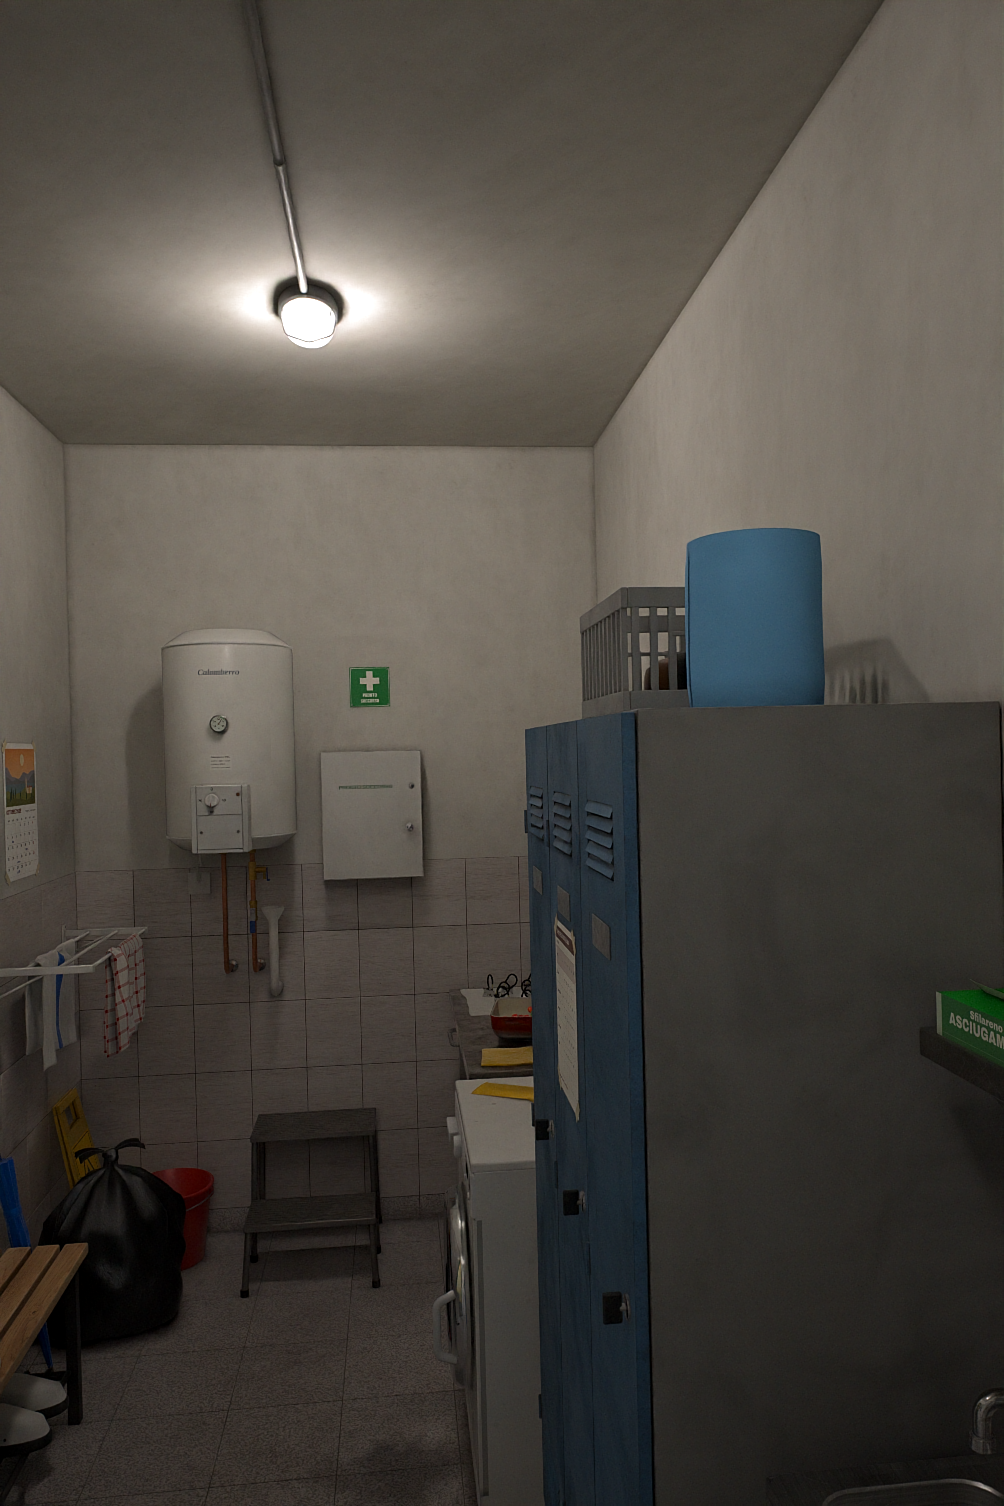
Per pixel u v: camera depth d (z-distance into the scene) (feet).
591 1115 5.280
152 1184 10.996
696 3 5.410
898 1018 4.480
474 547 13.203
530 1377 7.692
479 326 9.464
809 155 6.416
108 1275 10.336
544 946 6.835
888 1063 4.476
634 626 5.842
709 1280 4.401
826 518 6.302
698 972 4.389
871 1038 4.468
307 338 8.910
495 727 13.242
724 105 6.280
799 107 6.318
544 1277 7.253
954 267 4.824
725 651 4.723
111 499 12.747
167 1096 12.853
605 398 11.501
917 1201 4.493
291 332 8.868
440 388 11.056
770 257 7.102
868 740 4.460
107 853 12.764
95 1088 12.765
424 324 9.390
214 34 5.554
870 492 5.719
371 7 5.381
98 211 7.318
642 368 10.615
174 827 11.620
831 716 4.442
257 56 5.619
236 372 10.451
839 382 6.074
